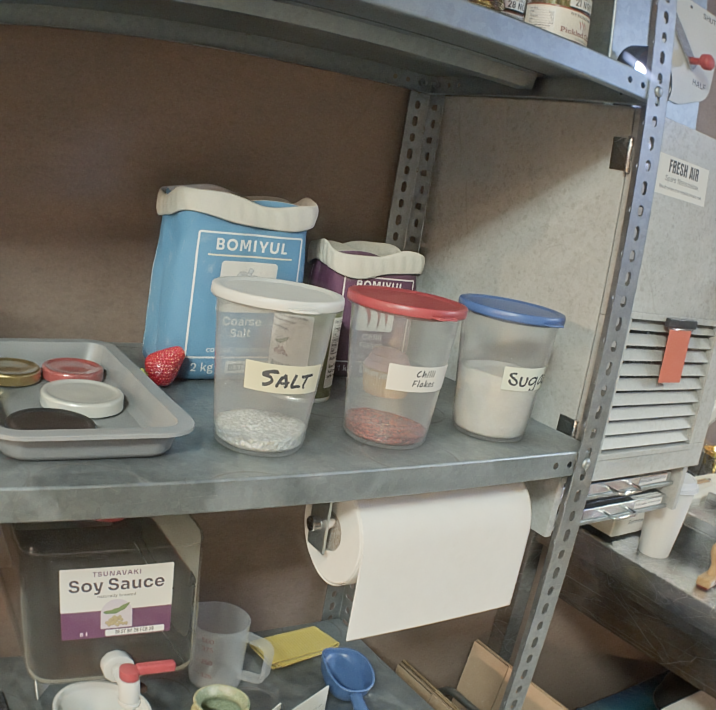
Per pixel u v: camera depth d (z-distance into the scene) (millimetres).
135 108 940
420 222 1157
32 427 617
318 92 1066
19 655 1057
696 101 1043
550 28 760
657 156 794
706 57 974
